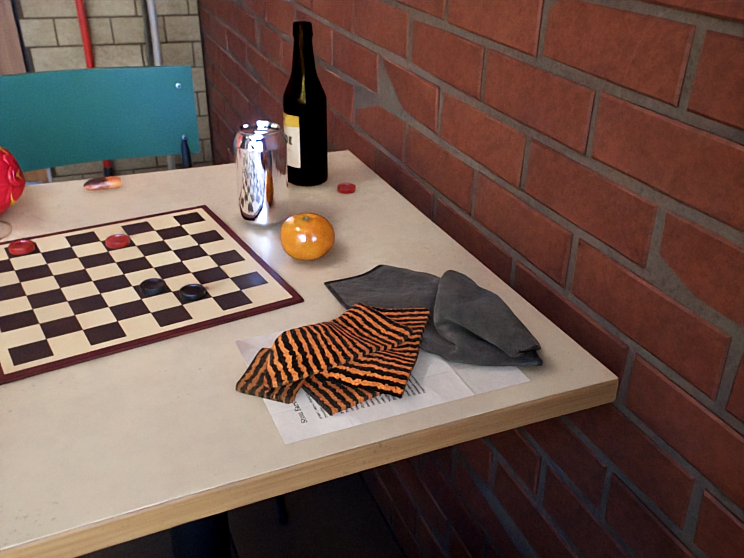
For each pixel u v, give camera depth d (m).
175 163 2.636
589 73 0.766
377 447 0.653
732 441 0.672
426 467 1.325
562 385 0.727
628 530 0.829
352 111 1.375
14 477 0.611
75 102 1.467
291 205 1.090
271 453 0.636
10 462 0.626
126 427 0.663
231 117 2.305
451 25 1.004
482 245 1.016
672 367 0.724
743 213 0.621
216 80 2.408
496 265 0.990
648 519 0.795
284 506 1.549
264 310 0.829
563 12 0.791
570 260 0.845
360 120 1.350
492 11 0.903
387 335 0.768
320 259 0.945
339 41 1.374
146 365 0.742
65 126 1.475
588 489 0.887
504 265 0.972
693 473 0.729
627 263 0.761
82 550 0.578
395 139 1.220
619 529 0.843
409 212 1.078
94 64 2.413
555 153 0.836
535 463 0.981
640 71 0.700
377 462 0.661
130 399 0.696
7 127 1.419
